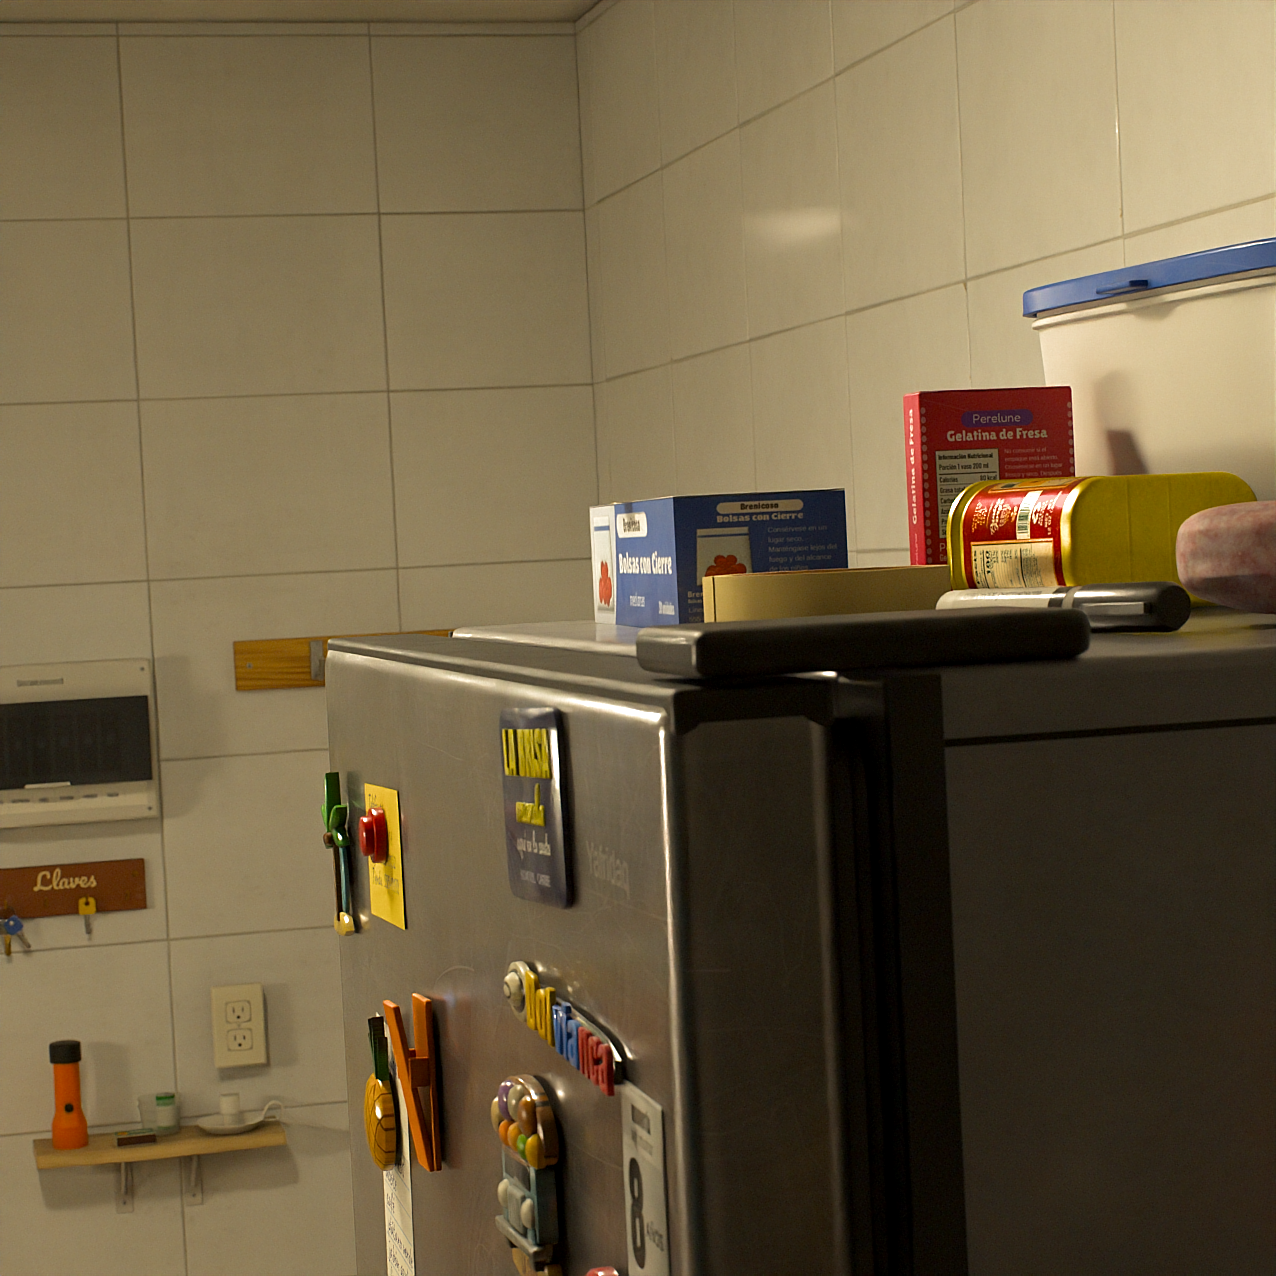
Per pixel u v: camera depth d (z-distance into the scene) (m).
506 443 4.045
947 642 0.796
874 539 2.934
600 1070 0.847
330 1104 4.002
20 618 3.877
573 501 4.072
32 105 3.865
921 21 2.718
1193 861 0.817
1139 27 2.251
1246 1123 0.823
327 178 3.971
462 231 4.022
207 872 3.950
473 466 4.034
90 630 3.901
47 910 3.883
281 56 3.950
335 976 3.999
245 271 3.944
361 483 3.993
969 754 0.798
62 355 3.883
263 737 3.966
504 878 0.999
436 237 4.012
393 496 4.006
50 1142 3.872
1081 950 0.808
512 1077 0.969
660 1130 0.801
